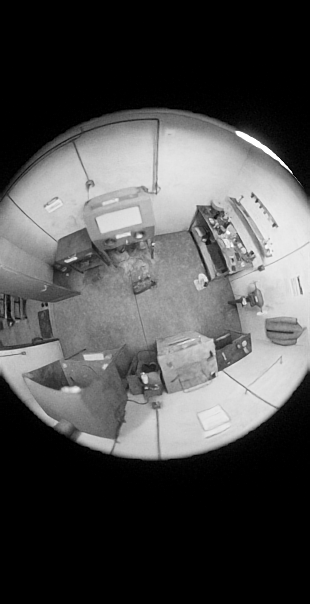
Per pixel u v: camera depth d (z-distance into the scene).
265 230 1.119
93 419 0.390
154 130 0.451
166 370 1.220
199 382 1.162
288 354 0.631
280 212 0.704
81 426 0.322
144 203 1.211
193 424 0.491
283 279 1.000
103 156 0.691
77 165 0.661
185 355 1.266
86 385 1.166
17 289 0.982
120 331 2.183
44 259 2.042
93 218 1.187
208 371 1.200
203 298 2.343
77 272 2.461
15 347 0.753
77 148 0.422
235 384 0.855
